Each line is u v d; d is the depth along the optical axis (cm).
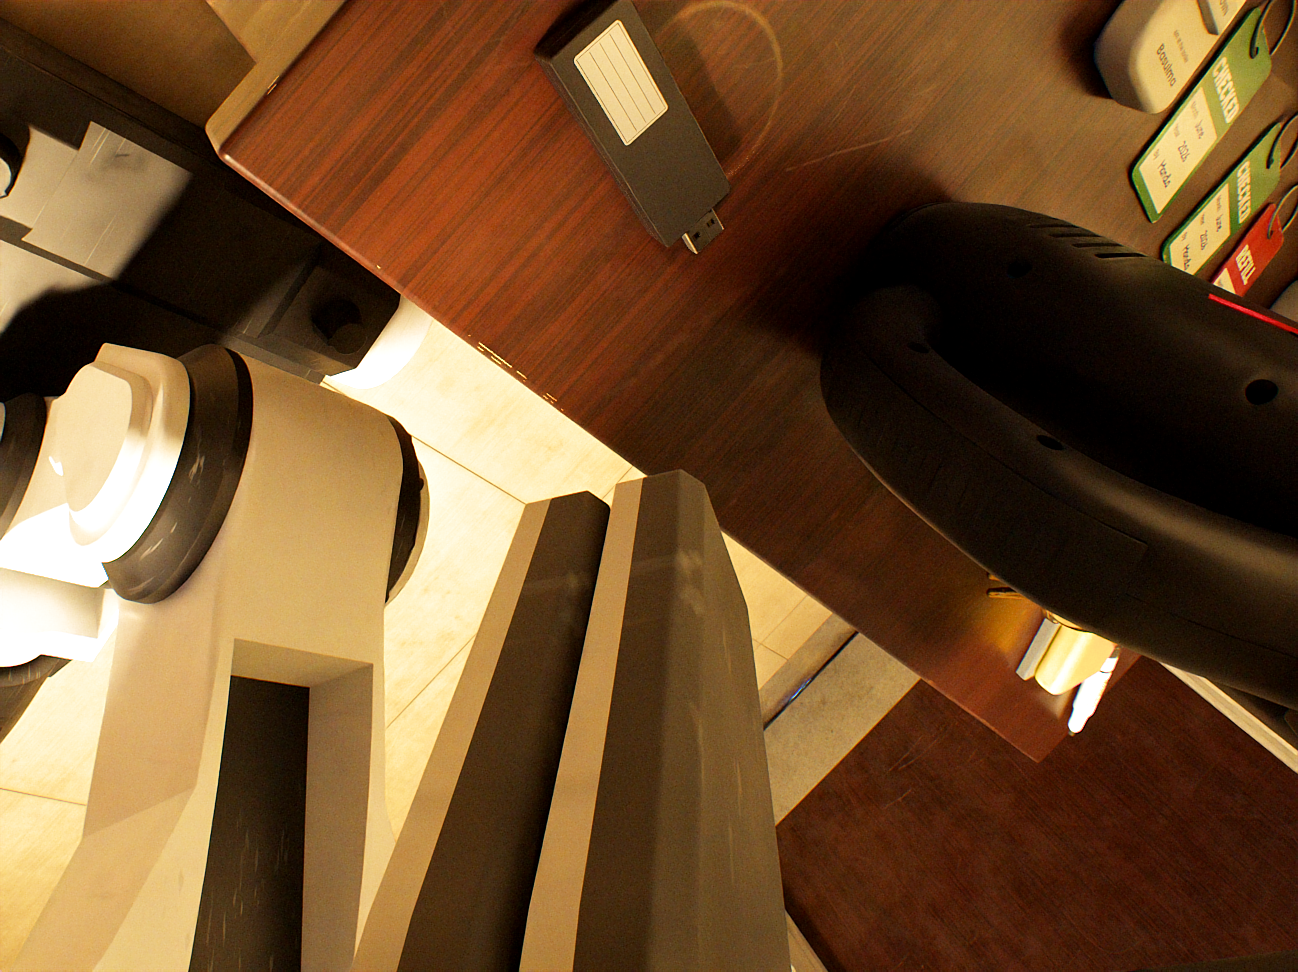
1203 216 42.4
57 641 76.5
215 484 42.9
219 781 41.7
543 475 143.5
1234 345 21.7
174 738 38.5
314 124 21.2
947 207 30.2
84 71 79.5
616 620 7.0
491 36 22.2
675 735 5.6
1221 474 20.5
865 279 31.1
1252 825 151.1
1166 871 155.8
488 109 23.0
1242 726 157.7
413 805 5.8
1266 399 26.6
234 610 40.8
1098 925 158.0
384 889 5.2
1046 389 24.6
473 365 127.2
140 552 43.4
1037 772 177.8
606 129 23.6
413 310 94.9
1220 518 18.3
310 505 45.8
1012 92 31.8
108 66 89.5
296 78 20.6
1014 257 26.6
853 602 44.1
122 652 45.4
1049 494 19.2
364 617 45.9
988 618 53.3
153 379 46.4
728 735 6.6
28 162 70.3
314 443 47.4
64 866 137.7
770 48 26.1
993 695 60.4
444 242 24.3
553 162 24.6
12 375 81.8
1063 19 31.3
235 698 44.4
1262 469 19.8
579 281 26.9
